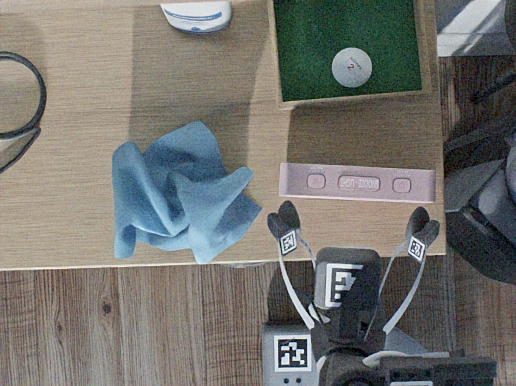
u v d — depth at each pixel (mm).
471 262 1641
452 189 1534
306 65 1132
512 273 1395
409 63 1132
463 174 1562
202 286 1881
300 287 1881
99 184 1136
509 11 885
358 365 770
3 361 1878
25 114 1139
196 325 1879
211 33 1141
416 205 1135
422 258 1001
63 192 1136
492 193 1326
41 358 1878
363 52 1101
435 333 1878
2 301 1881
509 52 1864
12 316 1880
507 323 1879
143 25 1141
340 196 1066
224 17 1078
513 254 1321
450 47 1792
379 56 1132
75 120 1138
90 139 1138
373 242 1134
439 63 1893
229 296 1881
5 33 1141
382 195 1066
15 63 1140
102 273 1882
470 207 1324
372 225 1135
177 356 1878
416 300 1880
